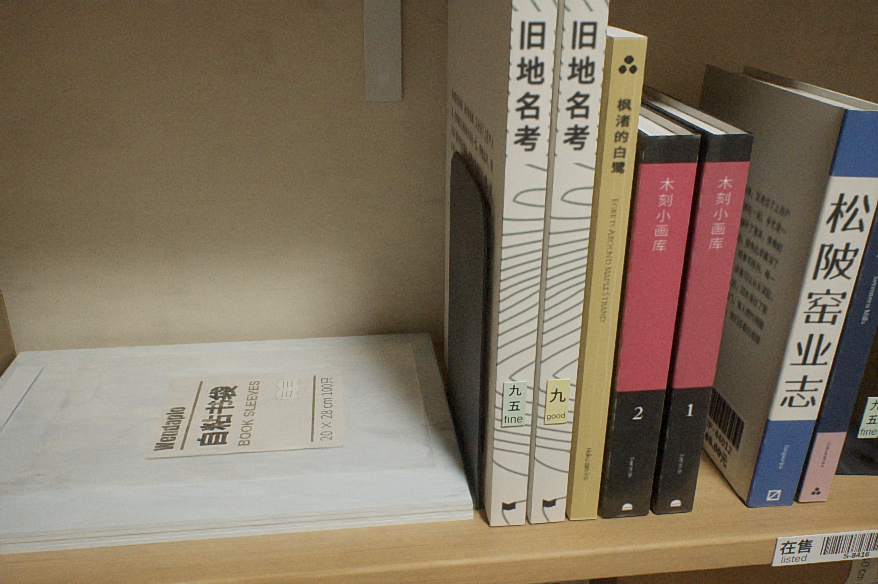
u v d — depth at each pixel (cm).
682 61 55.0
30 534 39.0
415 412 49.2
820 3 54.6
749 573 55.5
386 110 53.8
